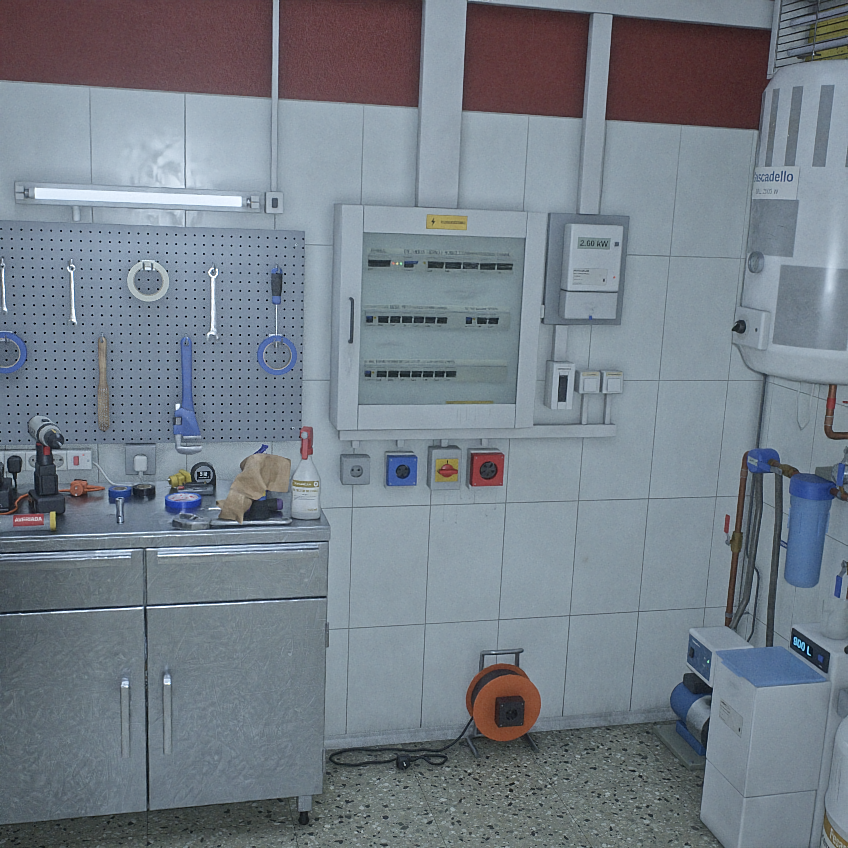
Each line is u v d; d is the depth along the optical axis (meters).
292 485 2.786
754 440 3.566
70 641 2.651
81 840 2.867
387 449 3.259
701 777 3.323
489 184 3.161
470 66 3.081
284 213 3.034
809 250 2.596
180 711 2.760
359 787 3.183
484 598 3.446
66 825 2.931
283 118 2.978
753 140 3.337
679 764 3.395
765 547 3.524
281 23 2.931
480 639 3.474
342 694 3.396
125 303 2.954
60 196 2.810
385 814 3.049
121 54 2.849
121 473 3.078
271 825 2.972
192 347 3.024
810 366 2.649
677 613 3.636
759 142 2.734
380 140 3.056
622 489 3.484
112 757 2.742
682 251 3.357
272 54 2.921
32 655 2.635
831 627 3.004
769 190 2.670
